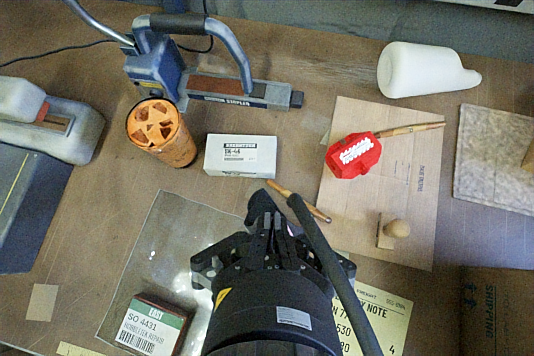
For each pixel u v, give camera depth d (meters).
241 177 0.563
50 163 0.531
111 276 0.529
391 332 0.473
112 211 0.562
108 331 0.504
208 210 0.550
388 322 0.478
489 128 0.551
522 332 0.355
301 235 0.250
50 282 0.533
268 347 0.112
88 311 0.515
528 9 0.451
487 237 0.505
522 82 0.578
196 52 0.648
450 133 0.559
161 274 0.524
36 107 0.444
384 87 0.543
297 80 0.612
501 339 0.384
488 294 0.421
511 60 0.592
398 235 0.442
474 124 0.555
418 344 0.468
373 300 0.488
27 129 0.530
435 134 0.555
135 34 0.456
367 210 0.525
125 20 0.686
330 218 0.513
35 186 0.510
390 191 0.531
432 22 0.566
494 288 0.412
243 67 0.489
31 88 0.432
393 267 0.502
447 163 0.544
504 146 0.541
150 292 0.517
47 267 0.541
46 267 0.541
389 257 0.501
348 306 0.076
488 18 0.530
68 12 0.704
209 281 0.207
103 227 0.554
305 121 0.585
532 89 0.572
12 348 1.330
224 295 0.163
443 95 0.581
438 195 0.529
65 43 0.679
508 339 0.373
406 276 0.496
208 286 0.210
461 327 0.466
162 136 0.435
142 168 0.581
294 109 0.594
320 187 0.542
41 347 0.504
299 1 0.595
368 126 0.568
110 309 0.514
